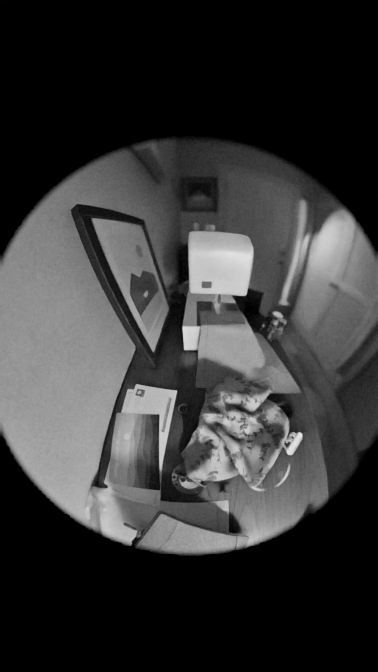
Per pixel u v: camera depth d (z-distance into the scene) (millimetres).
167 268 743
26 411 56
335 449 425
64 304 125
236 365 319
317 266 974
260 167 397
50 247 73
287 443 167
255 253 1264
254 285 1583
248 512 84
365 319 456
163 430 211
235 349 320
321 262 890
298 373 1089
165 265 688
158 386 287
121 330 300
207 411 206
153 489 126
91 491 92
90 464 129
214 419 209
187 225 1096
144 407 245
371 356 394
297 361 1208
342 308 743
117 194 143
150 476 144
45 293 89
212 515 90
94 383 196
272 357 336
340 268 631
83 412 155
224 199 820
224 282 231
